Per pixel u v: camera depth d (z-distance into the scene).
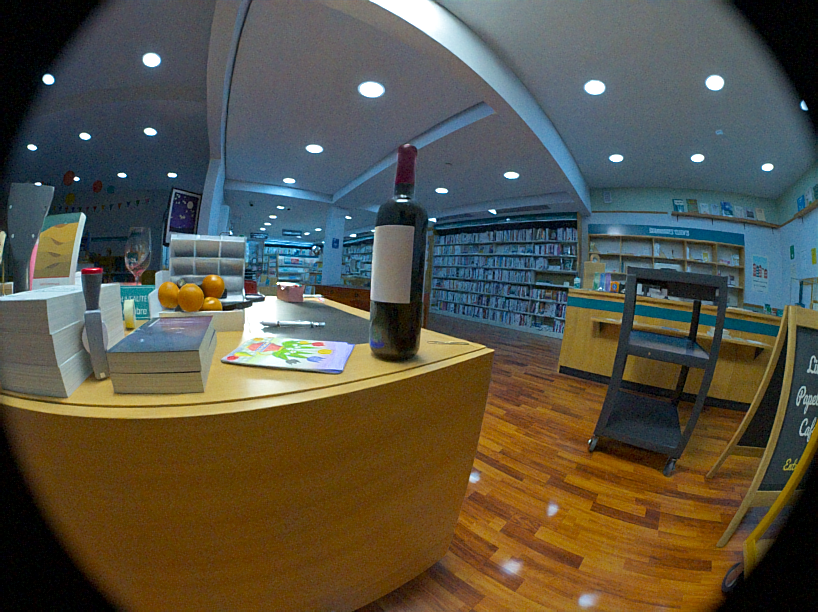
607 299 1.925
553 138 2.089
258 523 0.158
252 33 0.699
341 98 1.648
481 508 0.751
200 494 0.121
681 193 2.223
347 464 0.235
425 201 4.857
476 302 5.401
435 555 0.429
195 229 2.263
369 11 0.657
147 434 0.097
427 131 2.224
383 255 0.313
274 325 0.440
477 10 0.865
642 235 2.757
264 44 0.837
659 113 1.161
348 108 1.812
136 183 2.663
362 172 3.459
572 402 1.644
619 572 0.253
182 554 0.079
